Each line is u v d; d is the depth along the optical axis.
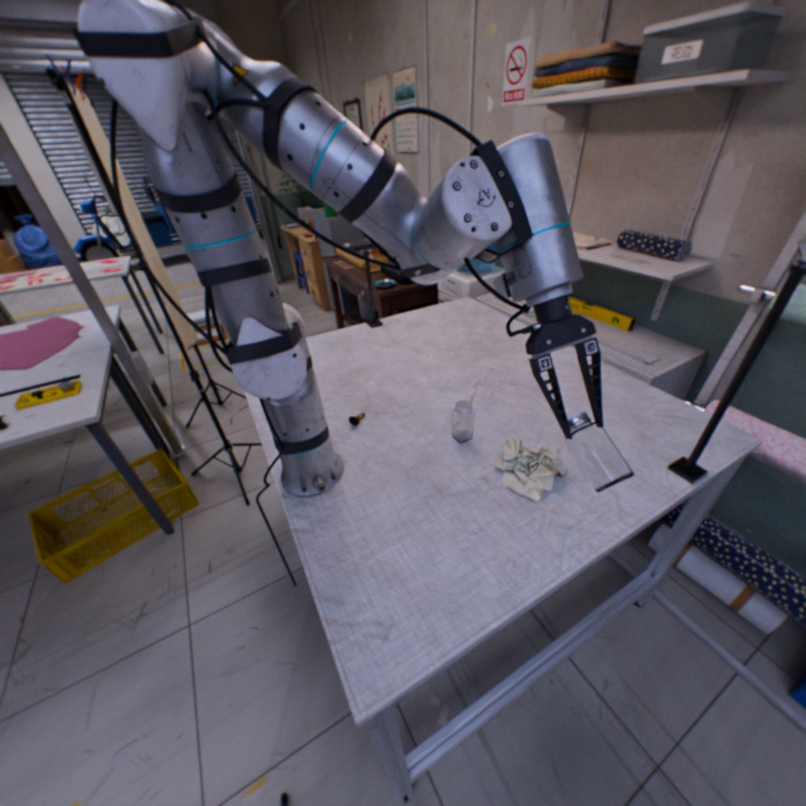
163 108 0.406
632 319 1.548
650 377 1.286
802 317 1.012
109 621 1.514
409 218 0.534
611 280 1.654
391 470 0.929
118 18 0.362
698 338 1.427
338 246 0.551
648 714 1.206
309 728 1.212
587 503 0.823
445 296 2.230
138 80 0.390
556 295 0.496
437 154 2.390
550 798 1.063
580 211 1.673
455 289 2.111
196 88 0.426
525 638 1.401
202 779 1.125
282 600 1.555
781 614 1.295
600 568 1.612
